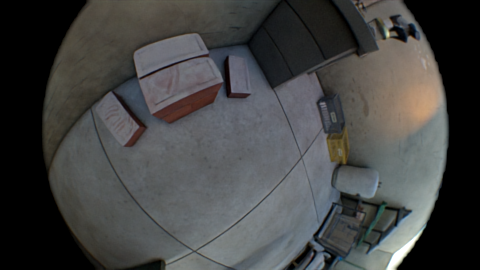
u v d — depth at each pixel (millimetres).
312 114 940
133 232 249
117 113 254
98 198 185
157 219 335
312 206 927
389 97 488
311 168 894
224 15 312
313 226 984
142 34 190
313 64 397
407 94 295
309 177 877
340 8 144
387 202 631
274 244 659
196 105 387
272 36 462
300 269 644
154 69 217
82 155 165
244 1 266
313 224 978
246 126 593
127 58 223
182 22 252
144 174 343
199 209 442
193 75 273
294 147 775
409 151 363
